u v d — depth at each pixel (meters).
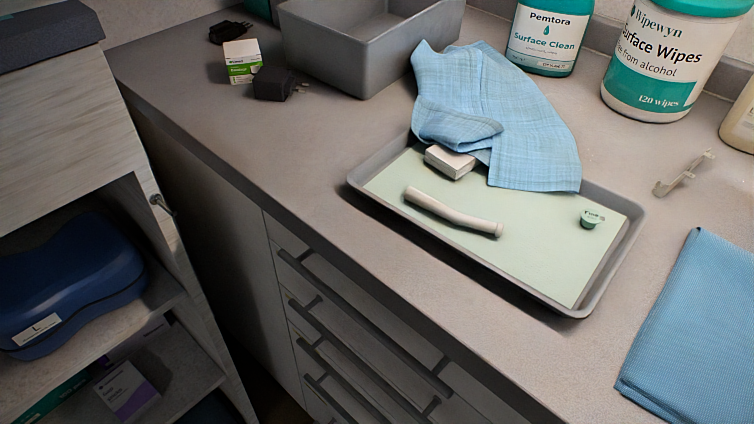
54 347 0.622
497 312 0.433
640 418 0.369
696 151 0.603
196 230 0.959
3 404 0.586
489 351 0.406
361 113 0.648
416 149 0.590
